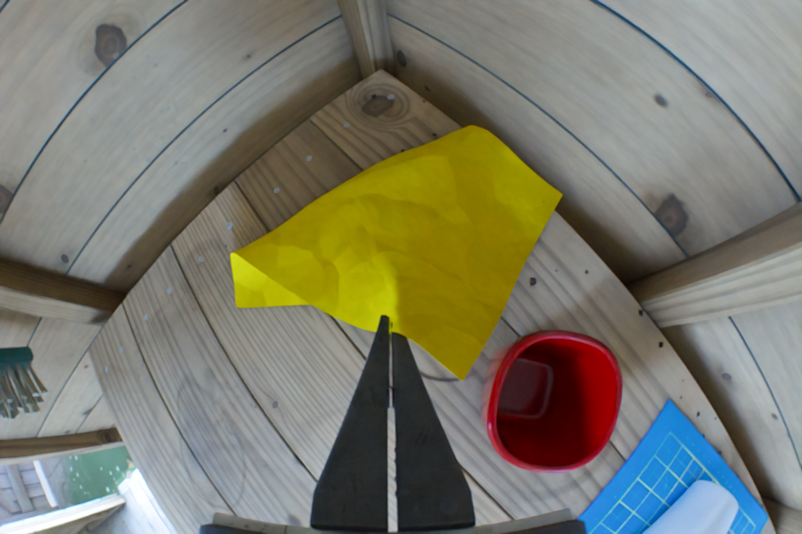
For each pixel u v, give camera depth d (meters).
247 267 0.271
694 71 0.109
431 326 0.168
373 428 0.110
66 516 0.625
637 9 0.112
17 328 0.232
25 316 0.238
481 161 0.260
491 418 0.153
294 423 0.243
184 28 0.205
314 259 0.217
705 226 0.169
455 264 0.220
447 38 0.269
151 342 0.276
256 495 0.229
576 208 0.306
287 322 0.265
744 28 0.066
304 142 0.310
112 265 0.333
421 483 0.090
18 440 0.295
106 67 0.174
